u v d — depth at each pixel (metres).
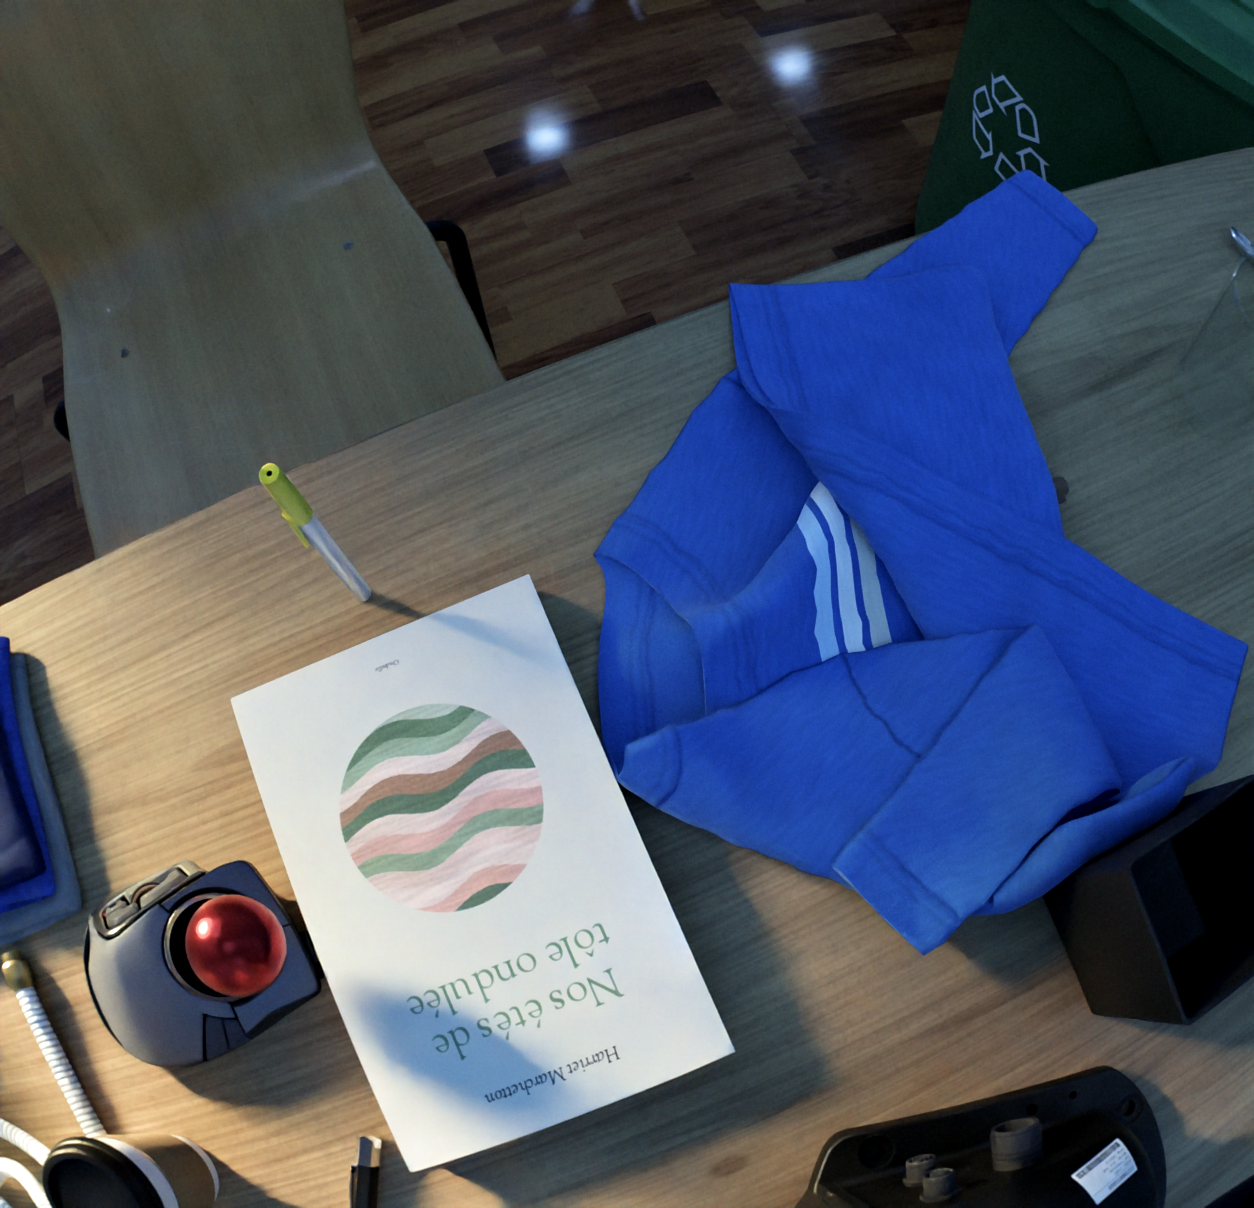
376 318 0.904
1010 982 0.441
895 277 0.548
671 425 0.532
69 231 0.864
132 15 0.716
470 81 1.569
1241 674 0.483
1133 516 0.512
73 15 0.680
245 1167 0.419
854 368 0.524
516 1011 0.426
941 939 0.430
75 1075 0.426
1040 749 0.437
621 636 0.493
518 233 1.464
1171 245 0.568
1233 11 0.680
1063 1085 0.415
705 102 1.541
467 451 0.530
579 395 0.539
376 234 0.934
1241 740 0.472
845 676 0.481
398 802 0.455
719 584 0.500
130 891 0.443
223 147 0.881
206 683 0.495
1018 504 0.493
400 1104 0.413
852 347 0.528
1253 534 0.507
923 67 1.570
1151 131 0.830
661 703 0.483
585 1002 0.427
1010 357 0.542
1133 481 0.518
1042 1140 0.392
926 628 0.478
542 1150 0.424
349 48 0.858
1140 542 0.507
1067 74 0.877
